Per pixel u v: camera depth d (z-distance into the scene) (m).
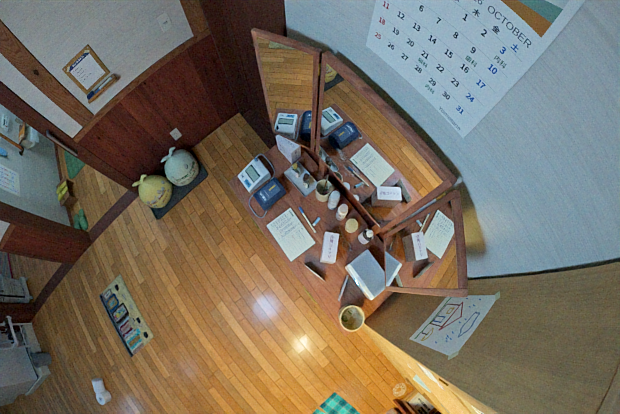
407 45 0.425
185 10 1.144
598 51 0.139
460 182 0.562
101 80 1.082
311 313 1.883
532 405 0.207
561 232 0.345
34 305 1.739
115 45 0.998
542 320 0.323
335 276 1.218
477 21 0.272
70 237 1.681
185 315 1.858
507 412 0.237
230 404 1.678
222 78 1.832
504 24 0.238
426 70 0.431
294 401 1.699
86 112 1.137
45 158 1.939
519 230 0.457
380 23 0.437
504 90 0.311
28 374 1.335
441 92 0.436
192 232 2.031
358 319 1.123
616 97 0.145
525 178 0.378
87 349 1.713
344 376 1.755
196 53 1.470
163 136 1.844
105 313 1.823
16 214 1.088
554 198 0.332
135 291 1.891
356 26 0.509
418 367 0.808
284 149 1.285
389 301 1.255
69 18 0.666
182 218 2.059
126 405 1.600
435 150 0.576
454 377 0.417
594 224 0.262
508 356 0.336
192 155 2.041
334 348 1.814
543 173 0.332
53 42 0.680
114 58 1.054
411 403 1.592
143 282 1.914
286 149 1.252
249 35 1.255
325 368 1.773
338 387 1.731
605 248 0.249
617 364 0.118
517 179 0.398
